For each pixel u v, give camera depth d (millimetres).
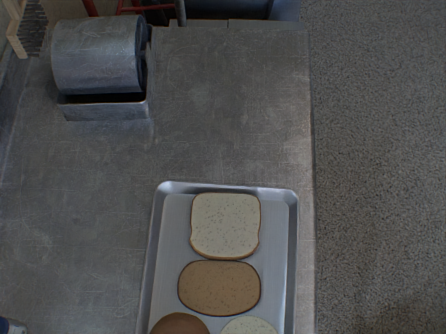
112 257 774
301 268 762
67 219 801
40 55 940
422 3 2132
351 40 2042
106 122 874
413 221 1715
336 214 1733
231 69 914
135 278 760
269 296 745
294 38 942
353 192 1765
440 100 1918
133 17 787
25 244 784
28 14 799
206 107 882
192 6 1802
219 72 912
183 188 805
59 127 872
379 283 1629
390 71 1976
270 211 800
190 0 1772
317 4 2126
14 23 781
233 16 1847
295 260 743
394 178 1784
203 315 735
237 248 752
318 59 2003
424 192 1759
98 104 818
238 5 1787
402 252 1670
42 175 834
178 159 842
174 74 912
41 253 778
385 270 1647
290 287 735
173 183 799
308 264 765
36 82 913
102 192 820
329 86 1949
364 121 1882
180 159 841
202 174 830
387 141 1846
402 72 1974
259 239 782
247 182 822
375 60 1999
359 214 1731
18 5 774
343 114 1896
